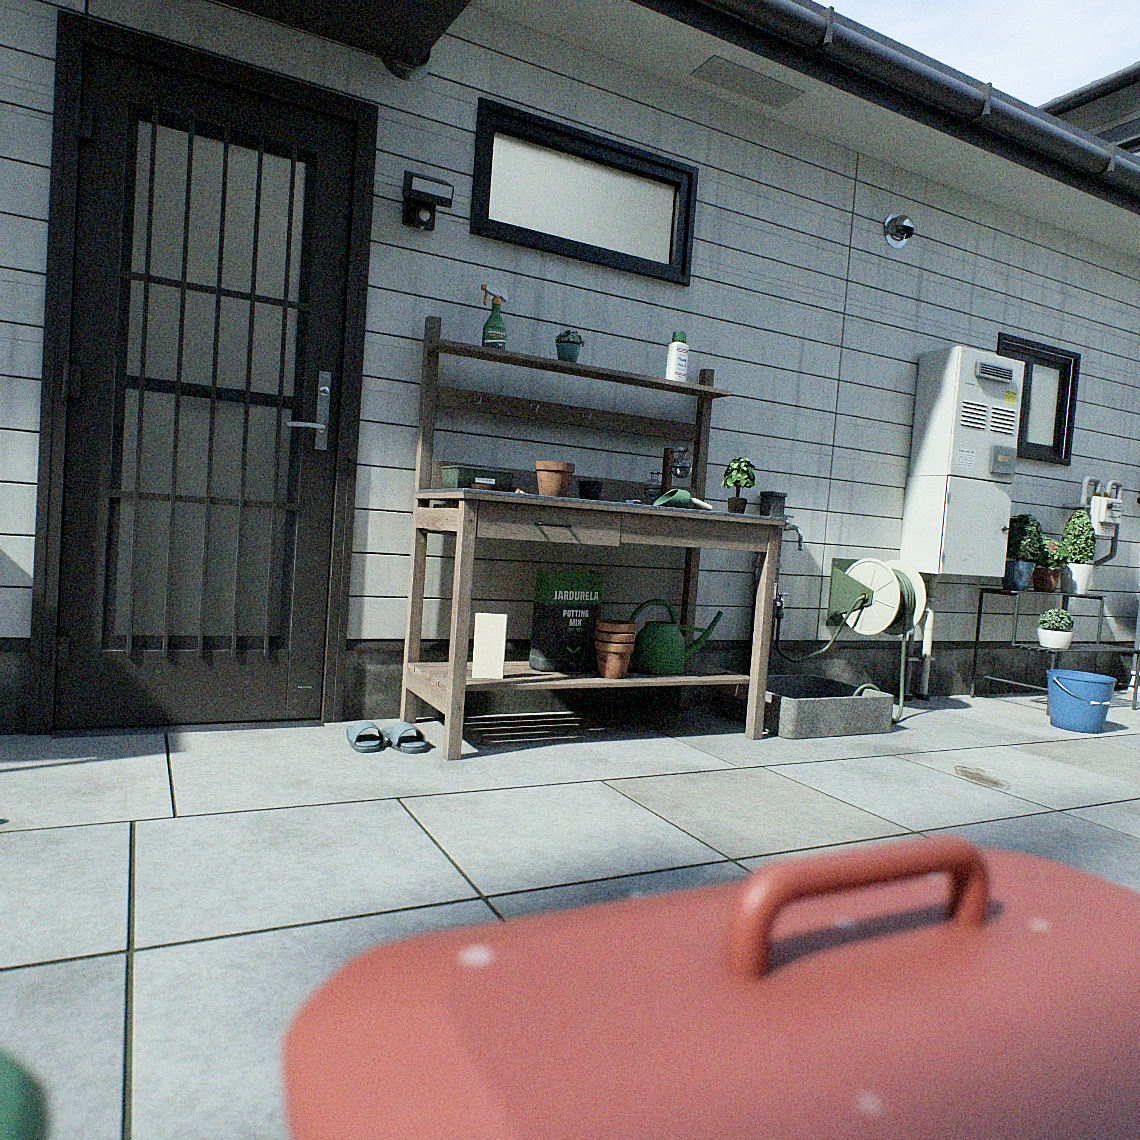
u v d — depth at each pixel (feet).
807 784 8.296
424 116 9.417
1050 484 15.086
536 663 9.573
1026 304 14.423
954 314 13.615
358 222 9.124
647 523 9.094
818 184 12.108
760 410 11.916
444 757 8.269
